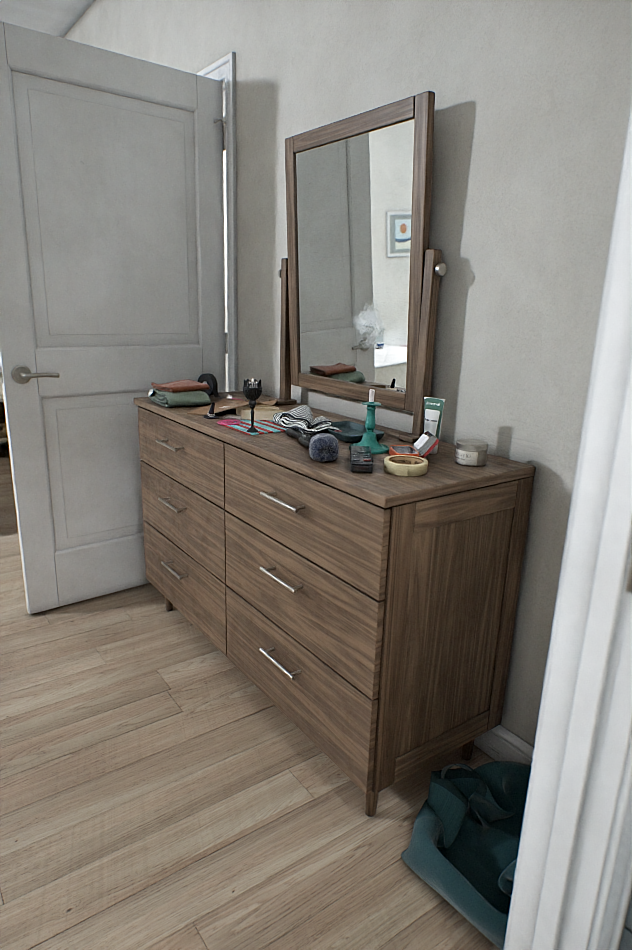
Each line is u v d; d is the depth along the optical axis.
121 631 2.361
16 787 1.604
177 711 1.917
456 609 1.461
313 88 2.000
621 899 0.867
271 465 1.577
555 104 1.353
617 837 0.805
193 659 2.194
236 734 1.824
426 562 1.355
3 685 2.016
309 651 1.558
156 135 2.312
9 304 2.139
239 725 1.863
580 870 0.852
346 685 1.441
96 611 2.503
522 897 0.946
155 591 2.688
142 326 2.451
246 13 2.243
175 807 1.557
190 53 2.612
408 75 1.674
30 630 2.347
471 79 1.516
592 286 1.343
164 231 2.416
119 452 2.515
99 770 1.670
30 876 1.361
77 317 2.290
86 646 2.254
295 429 1.763
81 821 1.508
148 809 1.549
